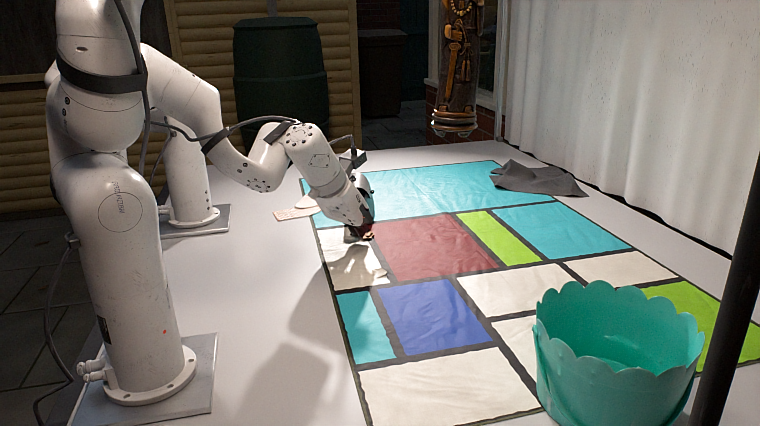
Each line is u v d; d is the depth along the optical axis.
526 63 1.721
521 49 1.756
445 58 0.767
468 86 0.771
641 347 0.690
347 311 0.874
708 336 0.775
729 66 0.975
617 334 0.709
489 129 2.187
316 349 0.780
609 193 1.377
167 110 0.851
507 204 1.321
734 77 0.970
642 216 1.223
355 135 3.773
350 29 3.494
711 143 1.035
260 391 0.696
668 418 0.582
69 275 2.687
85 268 0.607
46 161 3.357
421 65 6.924
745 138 0.964
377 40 5.844
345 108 3.695
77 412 0.651
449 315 0.854
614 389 0.550
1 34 3.039
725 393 0.332
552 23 1.535
